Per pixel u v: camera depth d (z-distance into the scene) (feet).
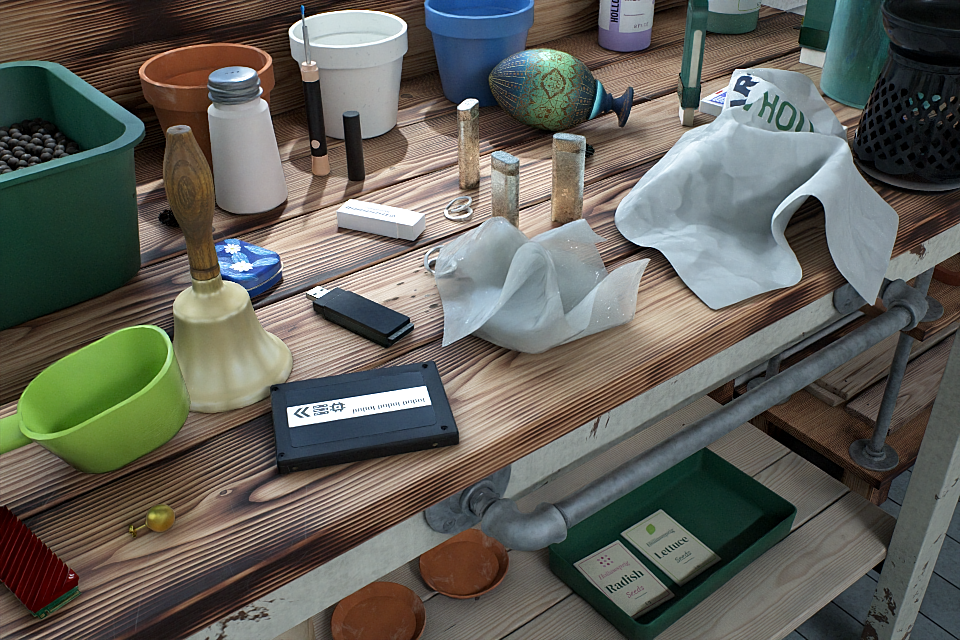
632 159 2.782
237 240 2.306
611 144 2.871
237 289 1.882
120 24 2.721
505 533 1.835
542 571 4.090
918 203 2.526
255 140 2.418
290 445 1.727
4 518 1.605
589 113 2.889
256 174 2.456
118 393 1.795
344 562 1.838
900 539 4.085
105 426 1.604
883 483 5.232
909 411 5.602
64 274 2.106
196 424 1.830
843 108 3.072
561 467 2.146
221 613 1.532
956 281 4.968
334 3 3.087
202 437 1.801
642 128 2.967
